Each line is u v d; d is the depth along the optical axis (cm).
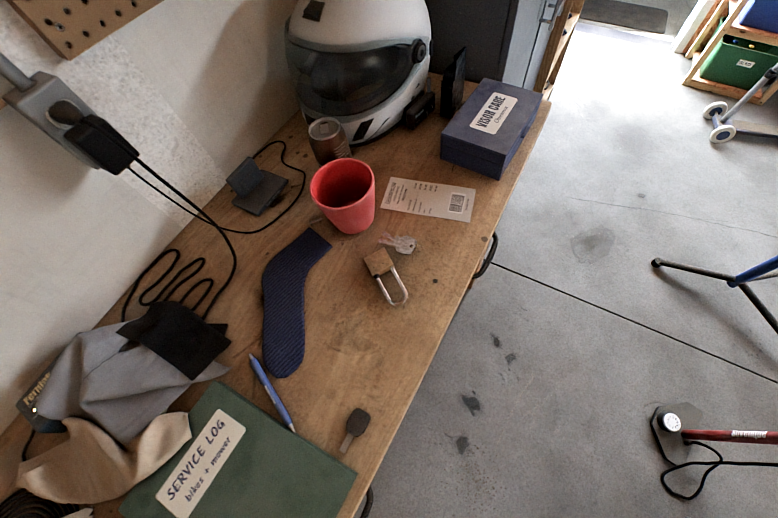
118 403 41.8
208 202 61.6
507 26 61.2
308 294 50.2
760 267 113.4
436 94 71.2
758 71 174.4
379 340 45.8
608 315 132.8
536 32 85.5
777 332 116.0
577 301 136.9
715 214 151.2
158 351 45.6
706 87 193.3
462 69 60.8
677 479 103.4
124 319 49.9
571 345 128.4
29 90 31.1
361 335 46.4
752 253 139.7
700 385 116.5
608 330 129.8
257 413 40.8
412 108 61.6
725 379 116.5
